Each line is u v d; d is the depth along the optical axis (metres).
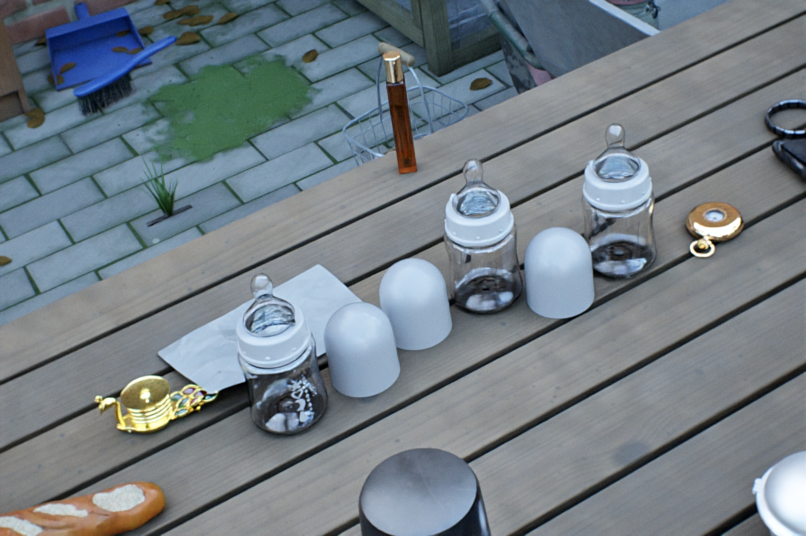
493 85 2.947
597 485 0.989
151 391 1.066
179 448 1.078
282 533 0.991
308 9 3.377
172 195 2.693
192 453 1.072
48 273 2.613
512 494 0.990
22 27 3.425
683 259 1.189
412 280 1.110
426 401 1.082
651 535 0.942
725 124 1.341
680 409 1.035
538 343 1.119
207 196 2.754
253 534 0.994
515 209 1.275
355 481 1.023
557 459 1.012
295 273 1.243
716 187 1.258
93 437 1.103
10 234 2.746
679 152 1.313
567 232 1.128
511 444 1.031
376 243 1.262
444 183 1.326
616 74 1.447
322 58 3.155
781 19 1.491
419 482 0.668
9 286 2.596
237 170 2.817
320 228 1.295
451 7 3.142
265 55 3.209
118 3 3.530
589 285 1.137
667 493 0.970
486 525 0.672
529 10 2.144
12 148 3.031
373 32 3.233
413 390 1.094
